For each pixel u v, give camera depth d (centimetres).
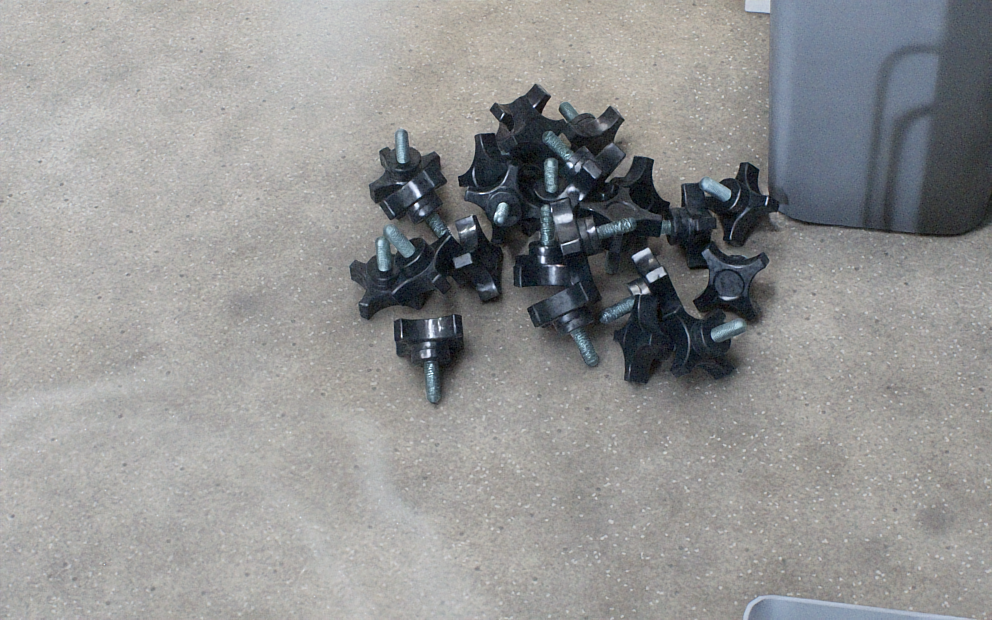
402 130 140.1
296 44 154.4
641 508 124.4
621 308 132.2
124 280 138.8
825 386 130.2
